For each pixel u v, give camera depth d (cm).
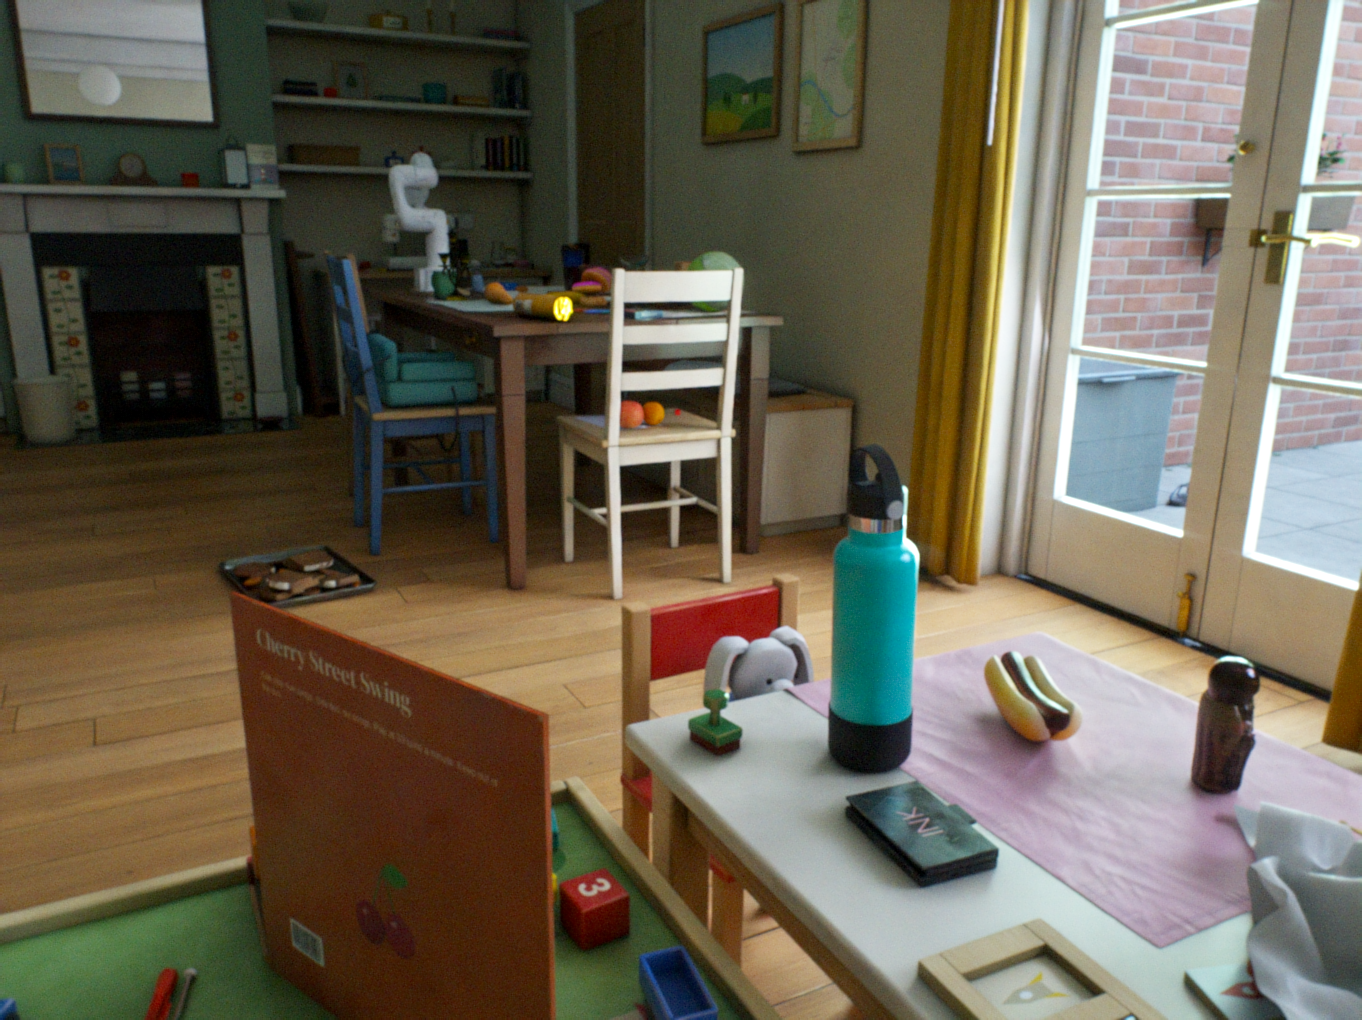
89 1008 80.0
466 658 257.3
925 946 72.7
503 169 605.9
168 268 515.8
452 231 570.7
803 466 357.7
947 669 117.7
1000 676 106.0
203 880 93.6
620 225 512.3
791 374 396.2
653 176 476.1
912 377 335.8
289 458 465.6
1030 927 72.9
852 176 350.9
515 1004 64.9
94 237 499.6
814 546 349.7
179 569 319.0
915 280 329.3
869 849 83.9
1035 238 298.0
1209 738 91.3
